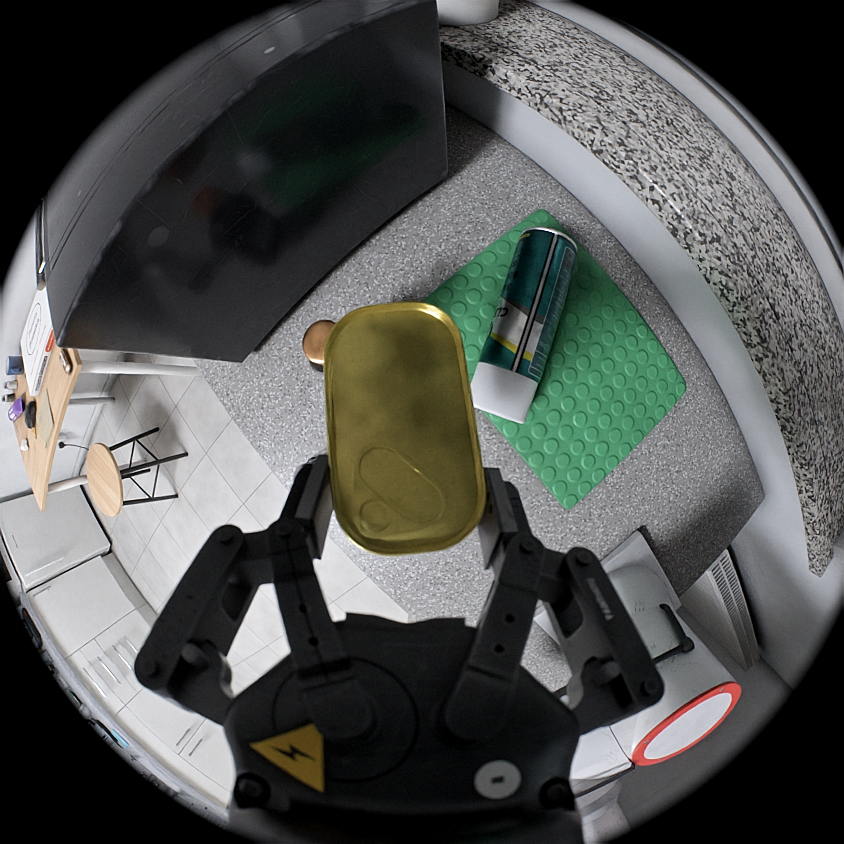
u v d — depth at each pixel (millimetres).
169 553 1447
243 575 89
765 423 274
